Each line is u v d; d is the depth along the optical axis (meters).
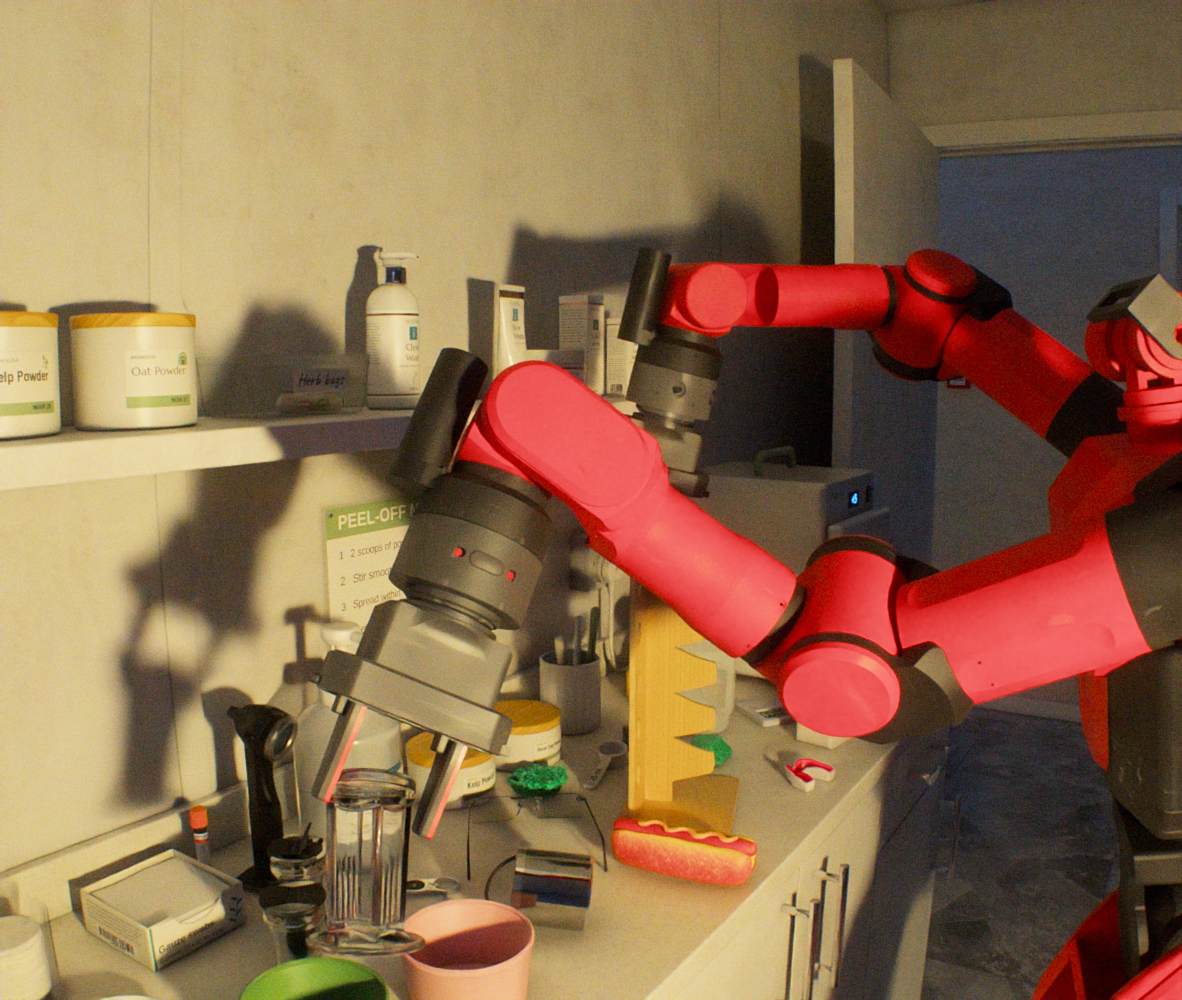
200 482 0.983
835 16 2.368
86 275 0.856
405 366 1.057
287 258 1.053
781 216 2.142
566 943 0.850
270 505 1.062
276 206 1.033
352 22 1.093
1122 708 0.683
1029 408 0.973
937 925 2.379
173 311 0.937
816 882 1.151
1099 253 3.551
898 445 2.362
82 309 0.856
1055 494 0.792
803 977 1.151
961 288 0.984
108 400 0.756
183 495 0.964
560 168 1.456
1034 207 3.665
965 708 0.608
